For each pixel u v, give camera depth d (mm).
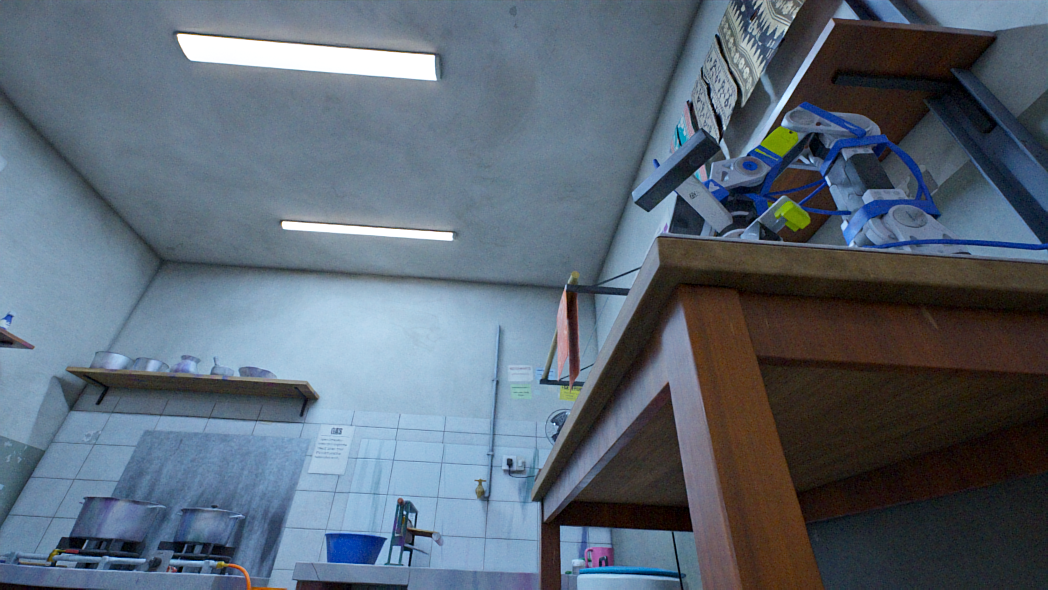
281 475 2687
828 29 702
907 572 788
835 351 343
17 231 2451
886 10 909
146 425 2804
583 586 1417
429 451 2814
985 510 671
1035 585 598
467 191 2778
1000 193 652
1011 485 640
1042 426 571
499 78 2160
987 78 710
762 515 269
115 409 2847
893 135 844
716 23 1686
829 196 974
